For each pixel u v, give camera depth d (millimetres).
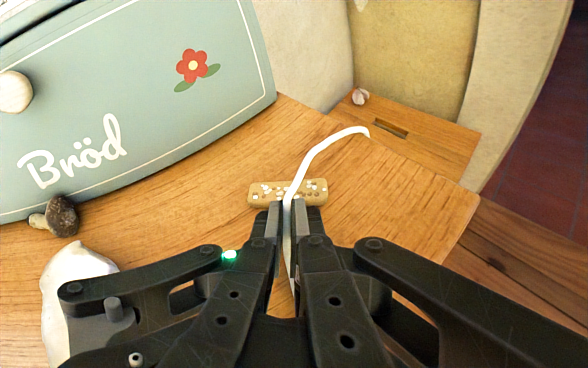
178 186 157
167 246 109
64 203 155
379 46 421
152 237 121
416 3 264
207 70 162
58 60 148
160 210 141
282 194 95
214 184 142
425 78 277
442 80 228
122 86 156
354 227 56
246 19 159
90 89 154
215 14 156
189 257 56
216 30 158
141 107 161
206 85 164
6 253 136
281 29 482
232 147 167
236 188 128
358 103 439
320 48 512
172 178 168
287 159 125
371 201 59
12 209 166
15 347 53
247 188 123
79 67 150
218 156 166
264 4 464
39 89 150
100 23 147
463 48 171
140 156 169
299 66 510
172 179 167
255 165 137
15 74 124
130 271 52
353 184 75
